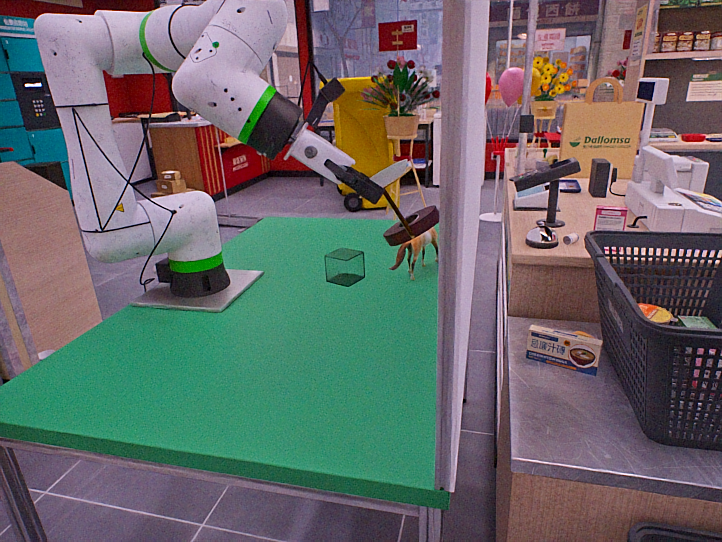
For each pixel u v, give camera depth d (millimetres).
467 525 1507
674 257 1127
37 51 5260
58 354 1027
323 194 5940
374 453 720
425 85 4137
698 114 2879
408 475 678
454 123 478
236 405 841
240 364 963
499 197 5444
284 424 789
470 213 718
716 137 2765
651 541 780
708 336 704
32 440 821
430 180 6475
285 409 825
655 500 797
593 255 1042
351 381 894
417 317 1120
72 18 967
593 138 2024
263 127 768
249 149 6448
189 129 5305
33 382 932
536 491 850
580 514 844
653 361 777
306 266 1456
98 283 3507
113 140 1068
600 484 813
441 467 642
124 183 1087
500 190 5764
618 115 1966
